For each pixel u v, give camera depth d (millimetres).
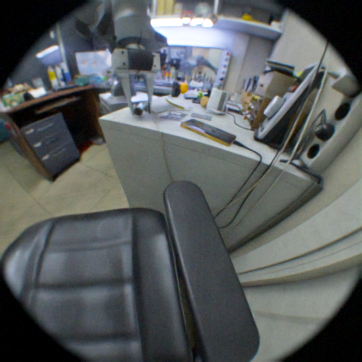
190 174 339
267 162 242
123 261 283
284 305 221
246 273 375
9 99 569
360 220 106
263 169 249
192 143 273
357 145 137
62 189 963
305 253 189
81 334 160
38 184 951
